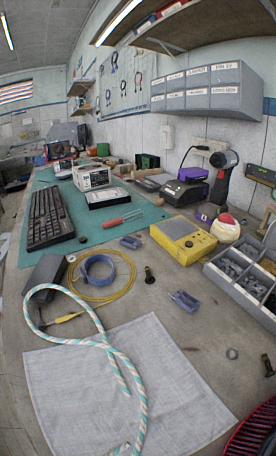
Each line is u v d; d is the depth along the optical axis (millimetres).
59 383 121
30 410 72
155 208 524
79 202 568
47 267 272
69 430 63
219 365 147
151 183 669
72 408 94
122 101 1015
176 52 454
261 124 363
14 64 1666
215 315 219
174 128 699
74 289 261
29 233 367
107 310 233
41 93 2701
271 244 315
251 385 108
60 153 941
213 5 120
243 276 276
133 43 388
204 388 122
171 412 98
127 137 1117
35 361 140
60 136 2102
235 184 531
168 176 741
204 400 106
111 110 1162
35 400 88
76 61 1810
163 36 330
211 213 434
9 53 1191
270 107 310
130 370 147
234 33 220
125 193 566
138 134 981
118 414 96
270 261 295
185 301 236
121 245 373
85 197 574
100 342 174
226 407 90
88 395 115
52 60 2165
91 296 254
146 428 79
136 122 955
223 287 257
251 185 474
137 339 192
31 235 362
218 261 304
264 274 251
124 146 1199
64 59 2290
